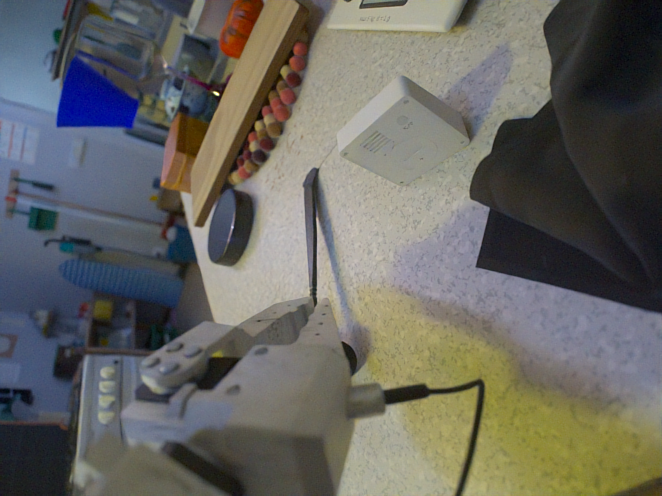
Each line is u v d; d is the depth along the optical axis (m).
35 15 3.399
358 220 0.230
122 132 4.436
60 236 2.945
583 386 0.113
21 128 2.424
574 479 0.108
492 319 0.145
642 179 0.087
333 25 0.276
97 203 2.957
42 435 1.369
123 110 0.657
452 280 0.165
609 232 0.103
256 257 0.348
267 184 0.361
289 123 0.346
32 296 3.078
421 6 0.192
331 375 0.105
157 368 0.110
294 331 0.168
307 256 0.248
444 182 0.179
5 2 3.205
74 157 2.681
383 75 0.237
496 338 0.142
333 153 0.270
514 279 0.141
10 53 3.463
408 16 0.200
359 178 0.238
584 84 0.102
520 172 0.129
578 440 0.110
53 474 1.262
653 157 0.084
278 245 0.315
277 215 0.328
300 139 0.320
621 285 0.108
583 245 0.114
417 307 0.178
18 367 2.634
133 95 0.751
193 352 0.114
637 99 0.098
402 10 0.206
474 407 0.143
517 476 0.123
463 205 0.167
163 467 0.067
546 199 0.119
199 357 0.113
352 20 0.252
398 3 0.210
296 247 0.288
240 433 0.085
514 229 0.143
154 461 0.067
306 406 0.090
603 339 0.111
